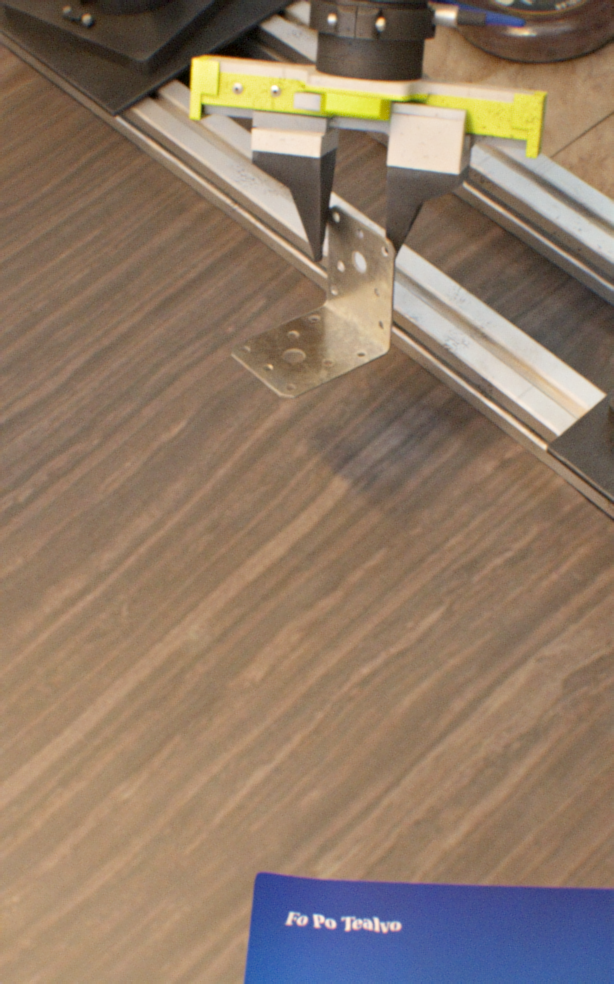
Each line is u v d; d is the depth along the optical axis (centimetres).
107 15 109.6
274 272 102.4
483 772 81.7
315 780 82.4
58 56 109.9
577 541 88.8
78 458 95.7
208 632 88.1
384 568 89.2
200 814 82.0
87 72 108.6
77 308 102.5
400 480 92.4
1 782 84.2
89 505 93.7
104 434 96.5
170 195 107.3
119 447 95.8
